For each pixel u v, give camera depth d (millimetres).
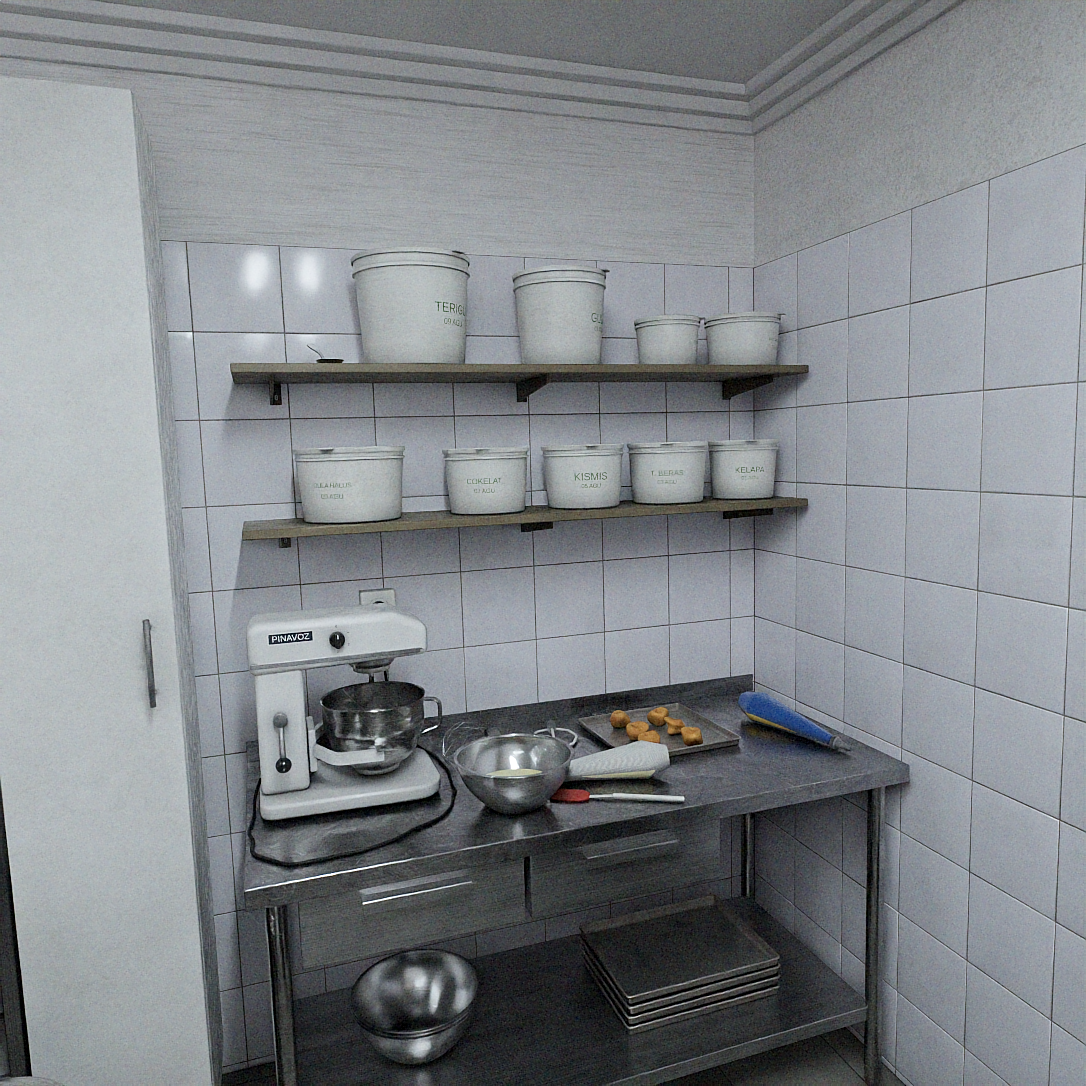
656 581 2340
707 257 2300
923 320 1770
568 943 2241
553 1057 1825
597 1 1765
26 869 1563
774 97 2134
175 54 1807
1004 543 1613
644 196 2223
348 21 1817
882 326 1885
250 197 1909
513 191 2106
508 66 1993
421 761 1864
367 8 1766
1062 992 1556
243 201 1905
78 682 1562
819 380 2106
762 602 2411
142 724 1605
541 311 1931
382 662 1758
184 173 1860
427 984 1979
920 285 1771
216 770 2001
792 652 2289
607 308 2214
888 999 2011
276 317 1948
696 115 2226
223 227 1897
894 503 1885
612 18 1838
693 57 2036
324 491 1792
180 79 1840
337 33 1858
